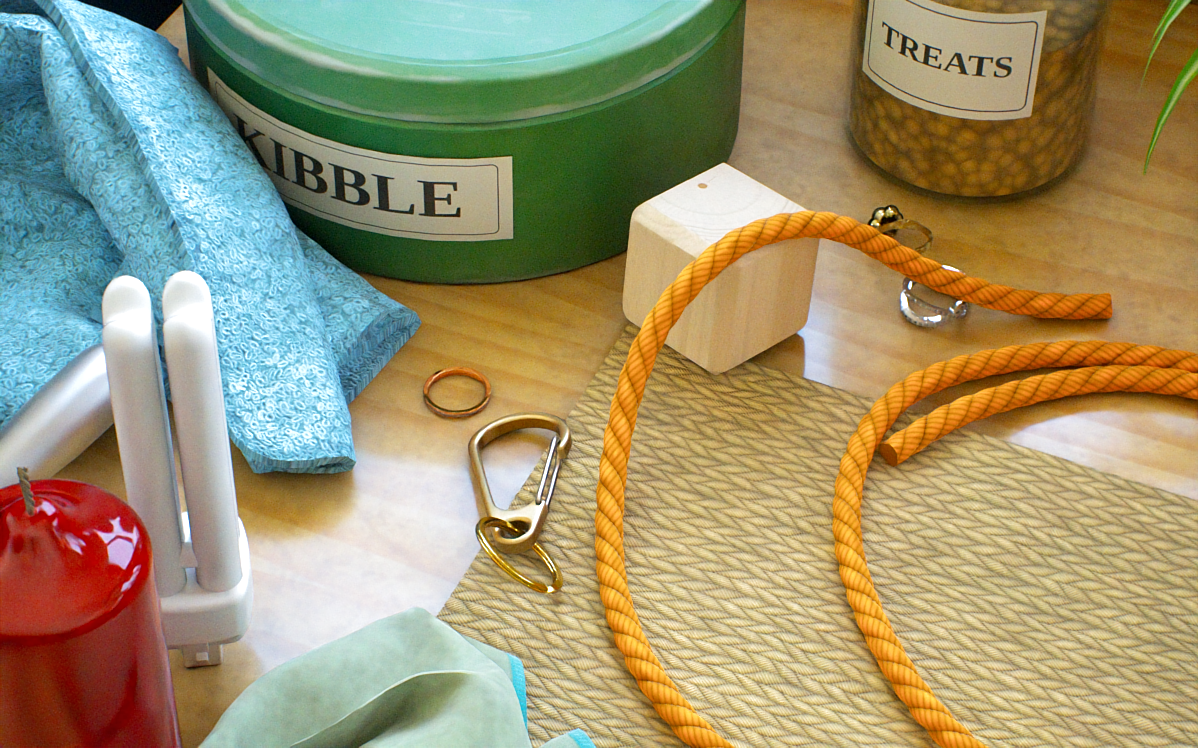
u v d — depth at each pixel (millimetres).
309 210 861
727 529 786
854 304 864
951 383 830
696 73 855
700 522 788
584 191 851
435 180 836
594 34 825
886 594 769
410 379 836
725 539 784
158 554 710
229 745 711
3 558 638
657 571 774
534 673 746
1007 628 761
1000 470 805
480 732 685
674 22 831
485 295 864
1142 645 757
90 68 833
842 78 949
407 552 784
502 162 832
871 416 810
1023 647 756
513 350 846
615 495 780
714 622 761
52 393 777
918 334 854
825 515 791
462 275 863
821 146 921
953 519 791
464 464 810
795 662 750
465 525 792
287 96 832
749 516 790
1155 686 746
